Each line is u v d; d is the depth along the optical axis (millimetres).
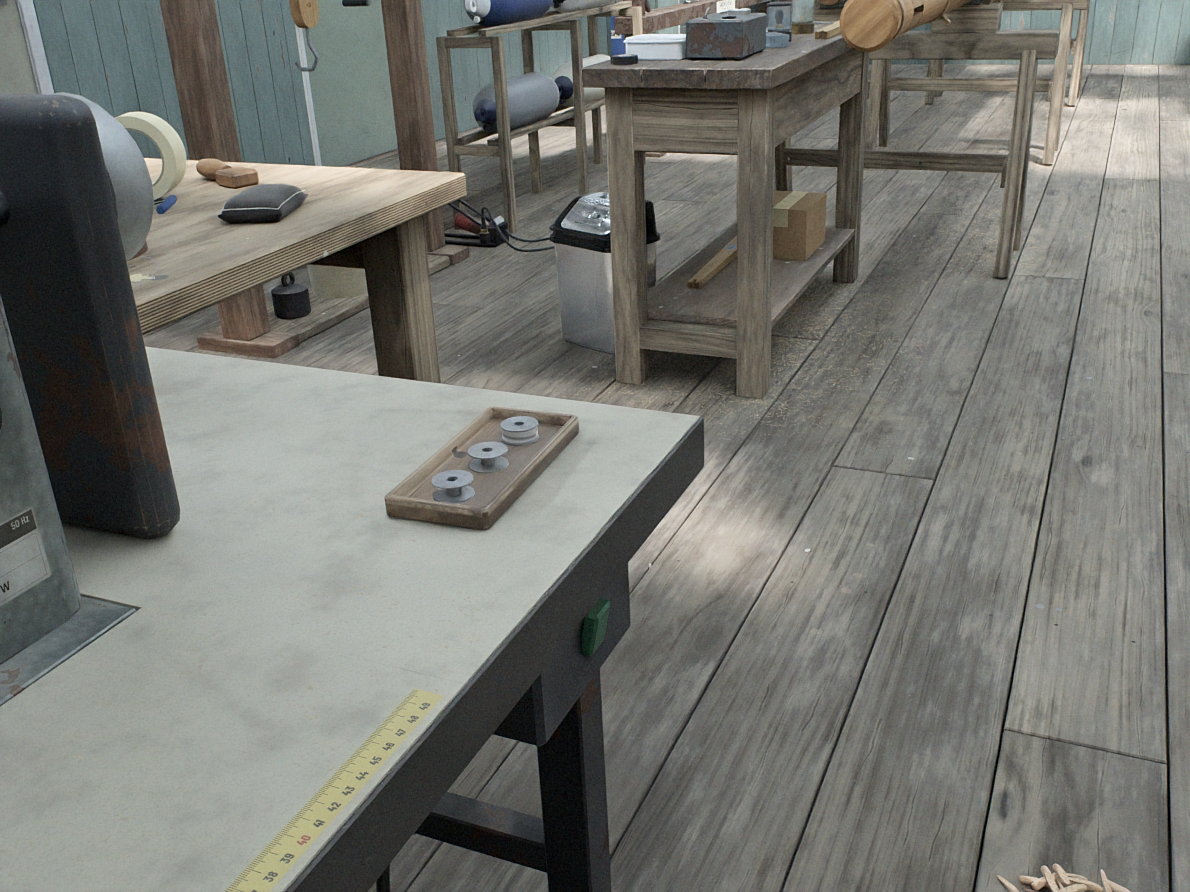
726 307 3002
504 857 950
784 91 2741
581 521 685
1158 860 1451
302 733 514
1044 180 5034
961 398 2840
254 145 5284
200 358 983
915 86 5593
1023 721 1708
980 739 1675
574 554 649
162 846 453
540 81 4767
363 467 768
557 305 3684
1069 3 5152
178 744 510
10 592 571
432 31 6501
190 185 1689
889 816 1541
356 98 6052
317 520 701
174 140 1544
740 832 1525
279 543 676
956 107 6981
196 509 721
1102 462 2484
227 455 795
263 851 448
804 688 1803
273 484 750
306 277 4113
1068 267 3822
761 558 2173
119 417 644
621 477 737
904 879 1440
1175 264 3798
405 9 3864
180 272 1244
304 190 1529
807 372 3047
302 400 884
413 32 3917
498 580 627
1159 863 1447
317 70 5734
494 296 3804
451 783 537
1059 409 2756
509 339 3399
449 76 4435
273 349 3318
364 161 6175
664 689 1815
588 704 860
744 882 1446
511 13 4441
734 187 5187
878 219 4530
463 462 756
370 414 852
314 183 1664
